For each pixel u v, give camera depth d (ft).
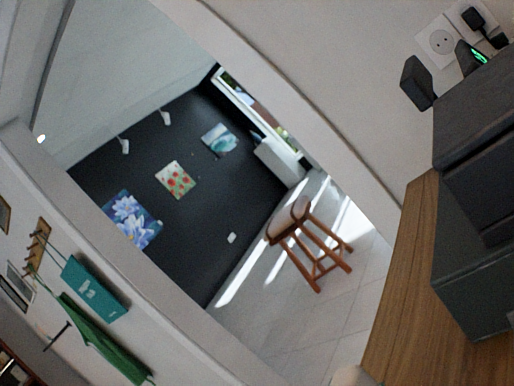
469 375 0.962
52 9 6.165
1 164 5.514
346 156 2.652
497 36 1.360
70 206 5.356
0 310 11.672
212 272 18.023
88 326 7.014
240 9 2.398
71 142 13.712
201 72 21.578
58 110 10.493
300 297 10.237
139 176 18.054
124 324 6.555
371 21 2.047
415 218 2.103
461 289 0.963
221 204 20.258
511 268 0.837
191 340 5.553
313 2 2.145
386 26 2.019
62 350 10.982
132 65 12.484
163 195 18.383
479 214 0.834
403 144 2.437
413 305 1.522
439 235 1.151
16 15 3.373
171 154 19.821
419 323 1.395
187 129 21.316
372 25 2.060
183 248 17.704
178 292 5.789
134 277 5.479
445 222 1.175
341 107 2.511
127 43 10.601
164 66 15.403
